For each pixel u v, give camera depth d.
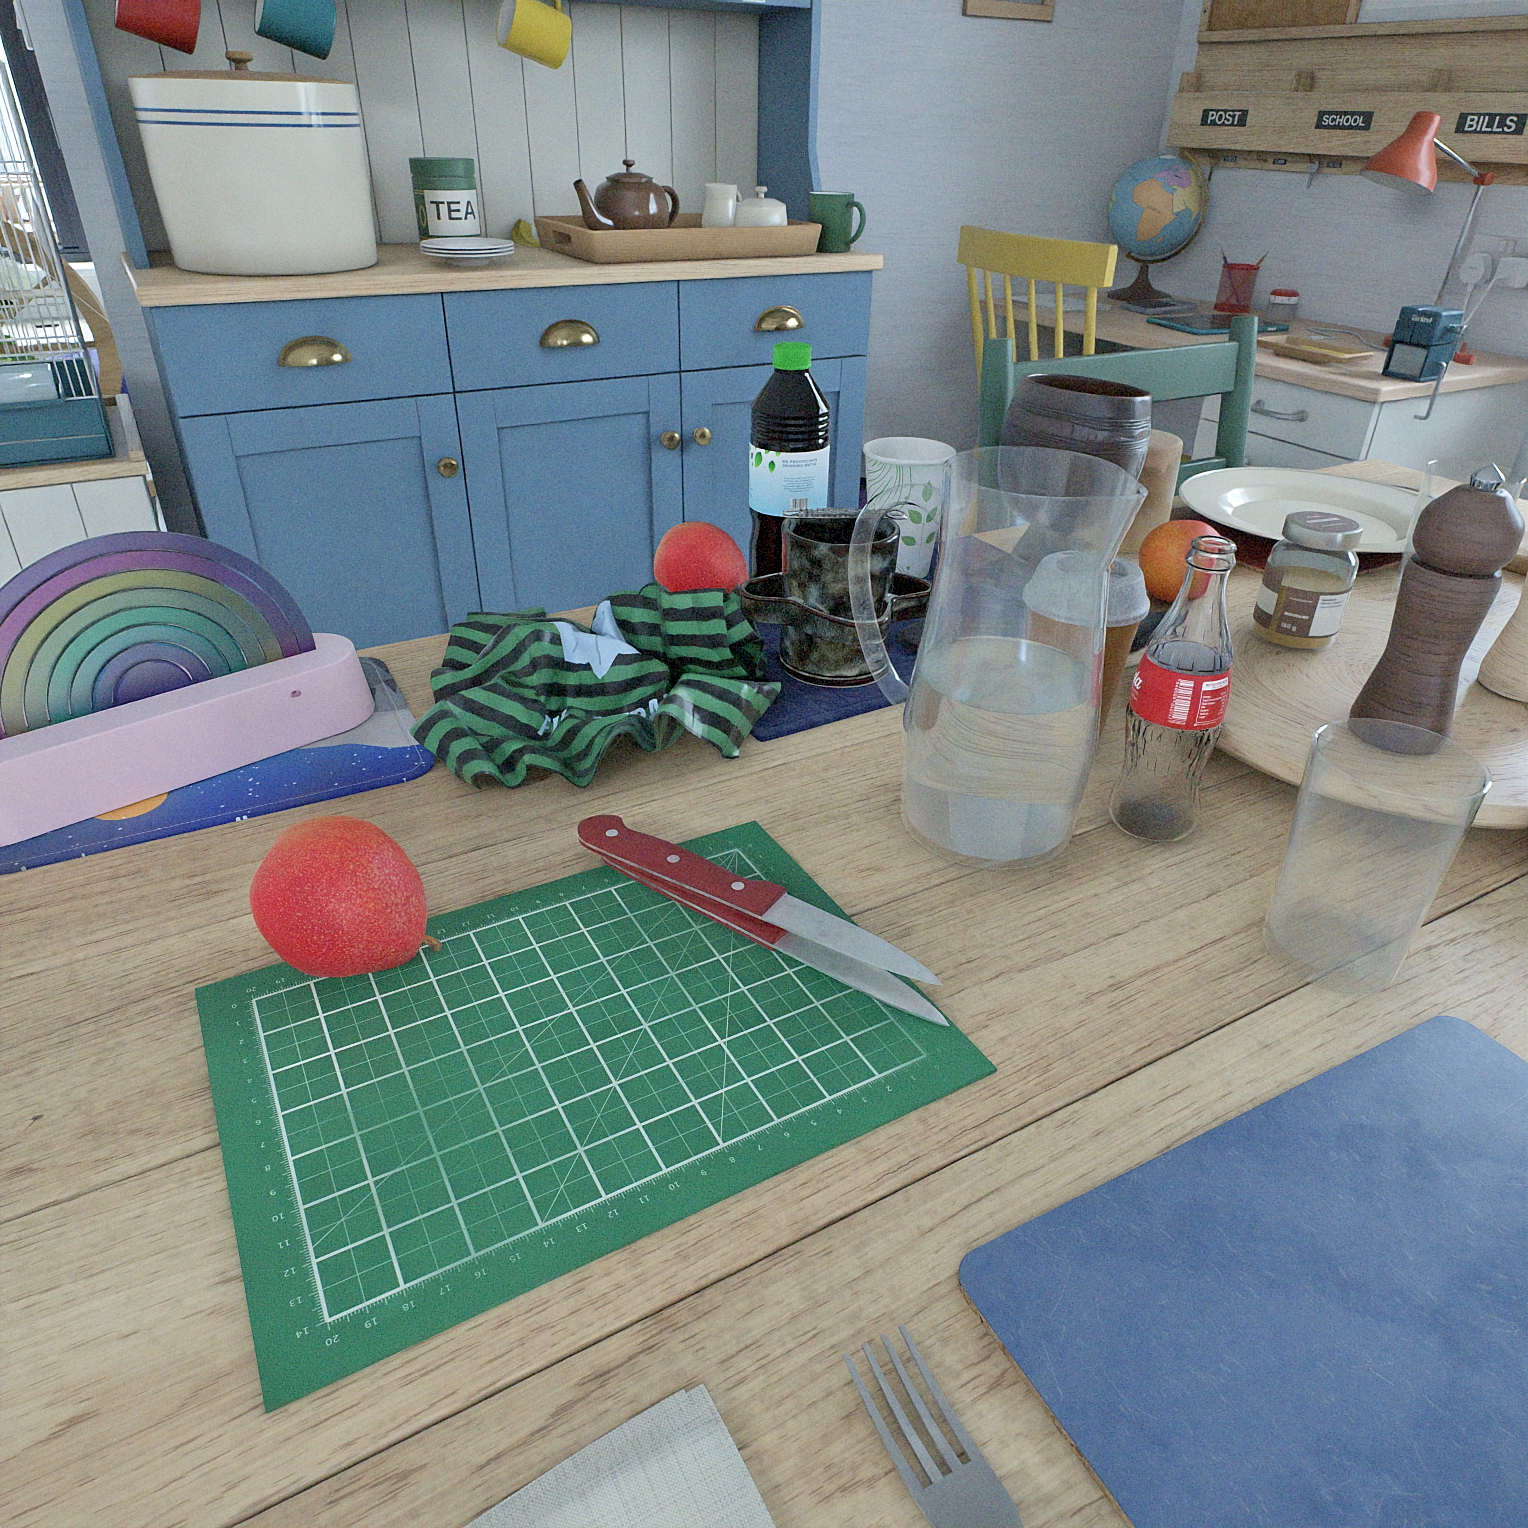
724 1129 0.445
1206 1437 0.342
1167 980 0.531
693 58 2.065
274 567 1.724
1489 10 2.034
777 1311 0.380
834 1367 0.364
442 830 0.627
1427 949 0.556
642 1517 0.319
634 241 1.773
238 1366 0.360
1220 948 0.553
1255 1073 0.481
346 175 1.575
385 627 1.859
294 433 1.643
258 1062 0.470
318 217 1.557
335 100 1.529
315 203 1.547
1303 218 2.454
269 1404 0.347
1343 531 0.738
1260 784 0.691
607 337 1.814
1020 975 0.532
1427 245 2.241
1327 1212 0.414
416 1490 0.329
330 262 1.595
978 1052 0.484
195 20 1.493
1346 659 0.770
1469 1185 0.426
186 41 1.506
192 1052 0.477
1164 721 0.592
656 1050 0.481
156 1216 0.407
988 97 2.440
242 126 1.461
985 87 2.426
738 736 0.703
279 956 0.532
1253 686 0.730
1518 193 2.077
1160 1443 0.340
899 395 2.687
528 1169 0.426
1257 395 2.060
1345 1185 0.425
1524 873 0.617
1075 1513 0.327
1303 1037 0.500
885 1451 0.341
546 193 2.044
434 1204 0.411
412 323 1.655
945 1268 0.396
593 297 1.772
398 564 1.821
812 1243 0.404
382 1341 0.366
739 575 0.864
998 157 2.522
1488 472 0.586
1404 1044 0.491
